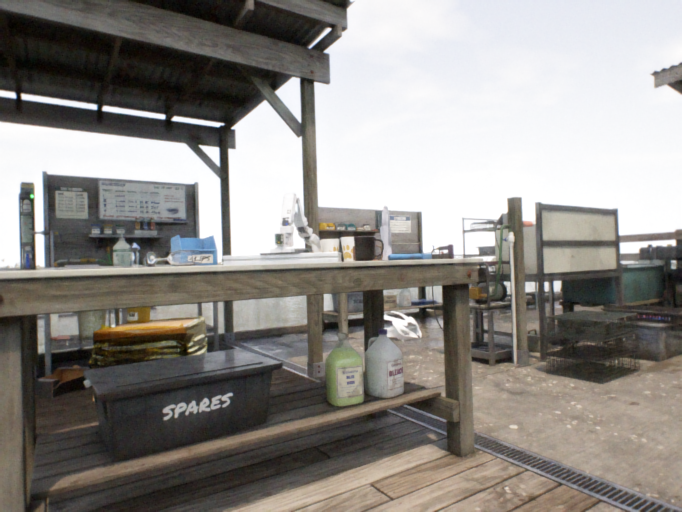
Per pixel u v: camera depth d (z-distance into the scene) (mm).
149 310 4219
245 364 1645
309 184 3402
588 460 1866
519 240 3580
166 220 4702
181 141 4974
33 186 3698
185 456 1409
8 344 1094
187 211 4833
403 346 4529
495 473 1778
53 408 2817
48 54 3712
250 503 1610
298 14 3092
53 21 2507
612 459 1868
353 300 5543
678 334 3730
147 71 4097
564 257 3916
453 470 1815
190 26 2910
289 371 3608
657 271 4985
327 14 3208
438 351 4222
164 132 4879
